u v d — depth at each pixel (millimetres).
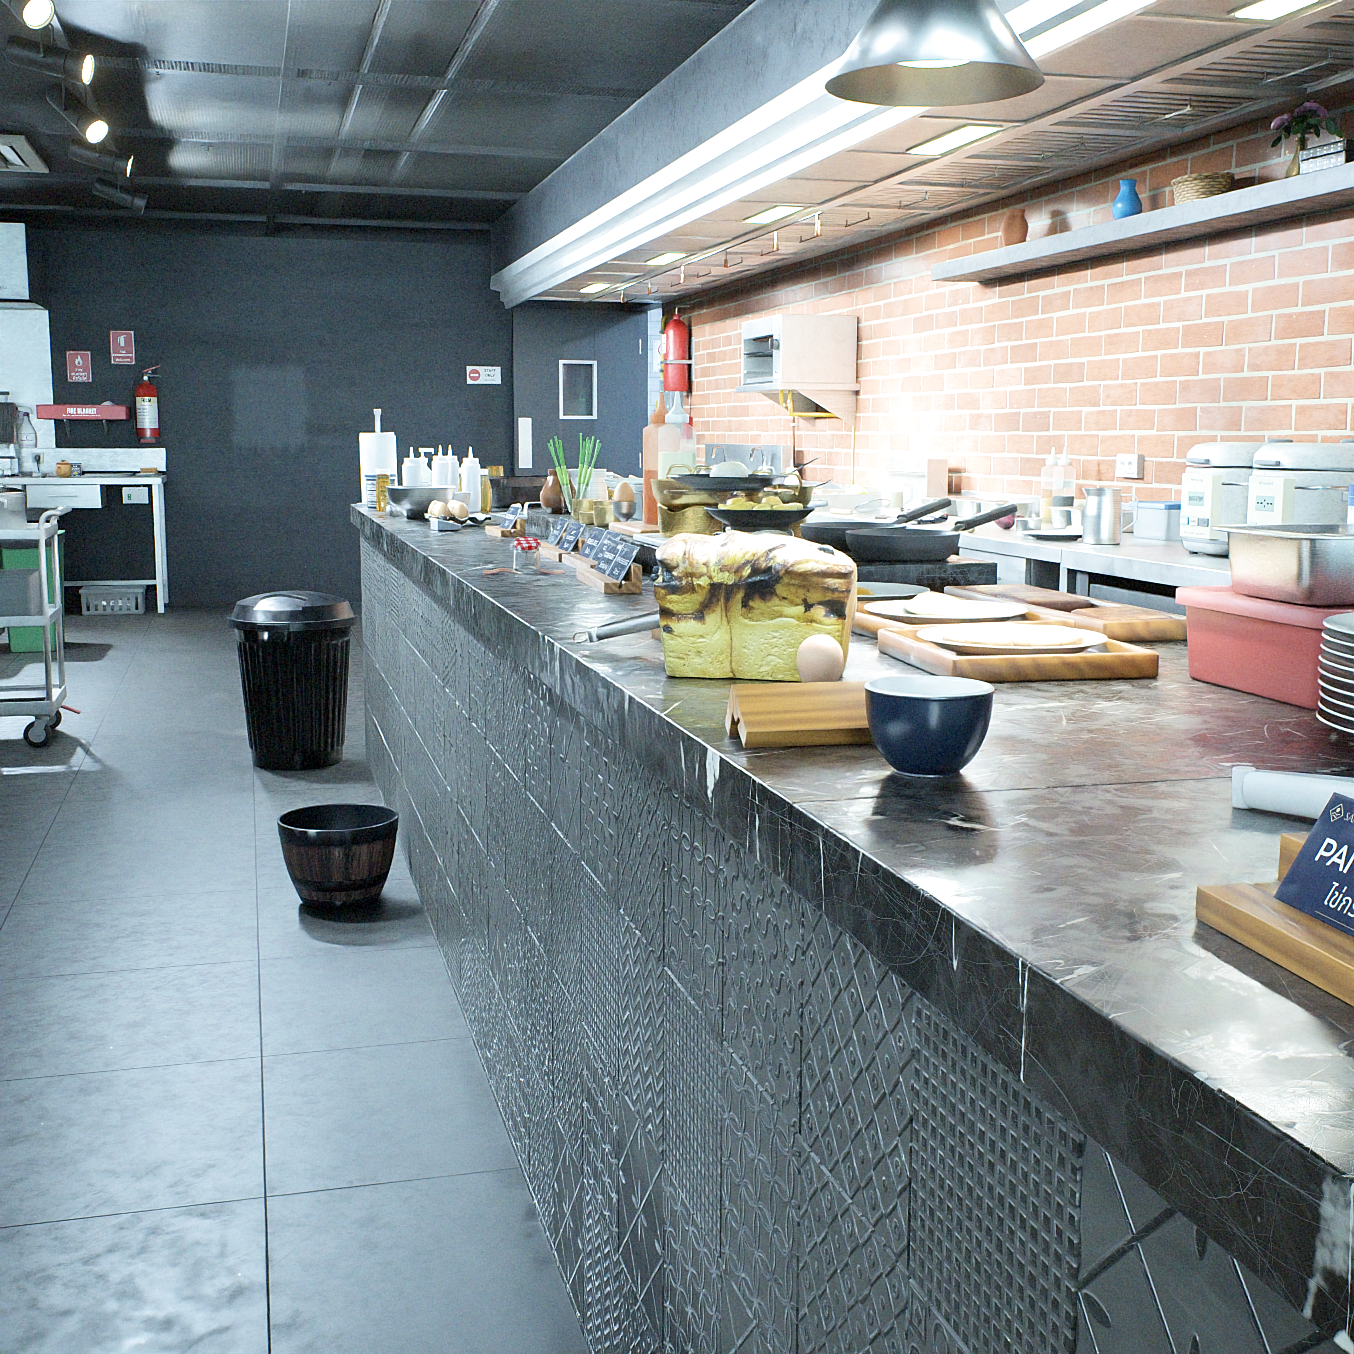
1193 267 4737
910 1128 976
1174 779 1154
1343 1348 541
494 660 2580
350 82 6126
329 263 11157
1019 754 1241
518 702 2361
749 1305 1318
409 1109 2888
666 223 6394
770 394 7821
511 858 2478
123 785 5525
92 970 3628
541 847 2212
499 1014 2663
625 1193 1763
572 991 2026
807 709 1282
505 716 2489
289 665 5687
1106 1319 754
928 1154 950
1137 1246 724
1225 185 4434
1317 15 3320
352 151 7632
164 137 7291
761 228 6787
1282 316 4337
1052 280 5552
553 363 11469
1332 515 3580
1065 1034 719
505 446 11646
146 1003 3420
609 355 11564
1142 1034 662
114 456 10880
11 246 9716
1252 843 973
